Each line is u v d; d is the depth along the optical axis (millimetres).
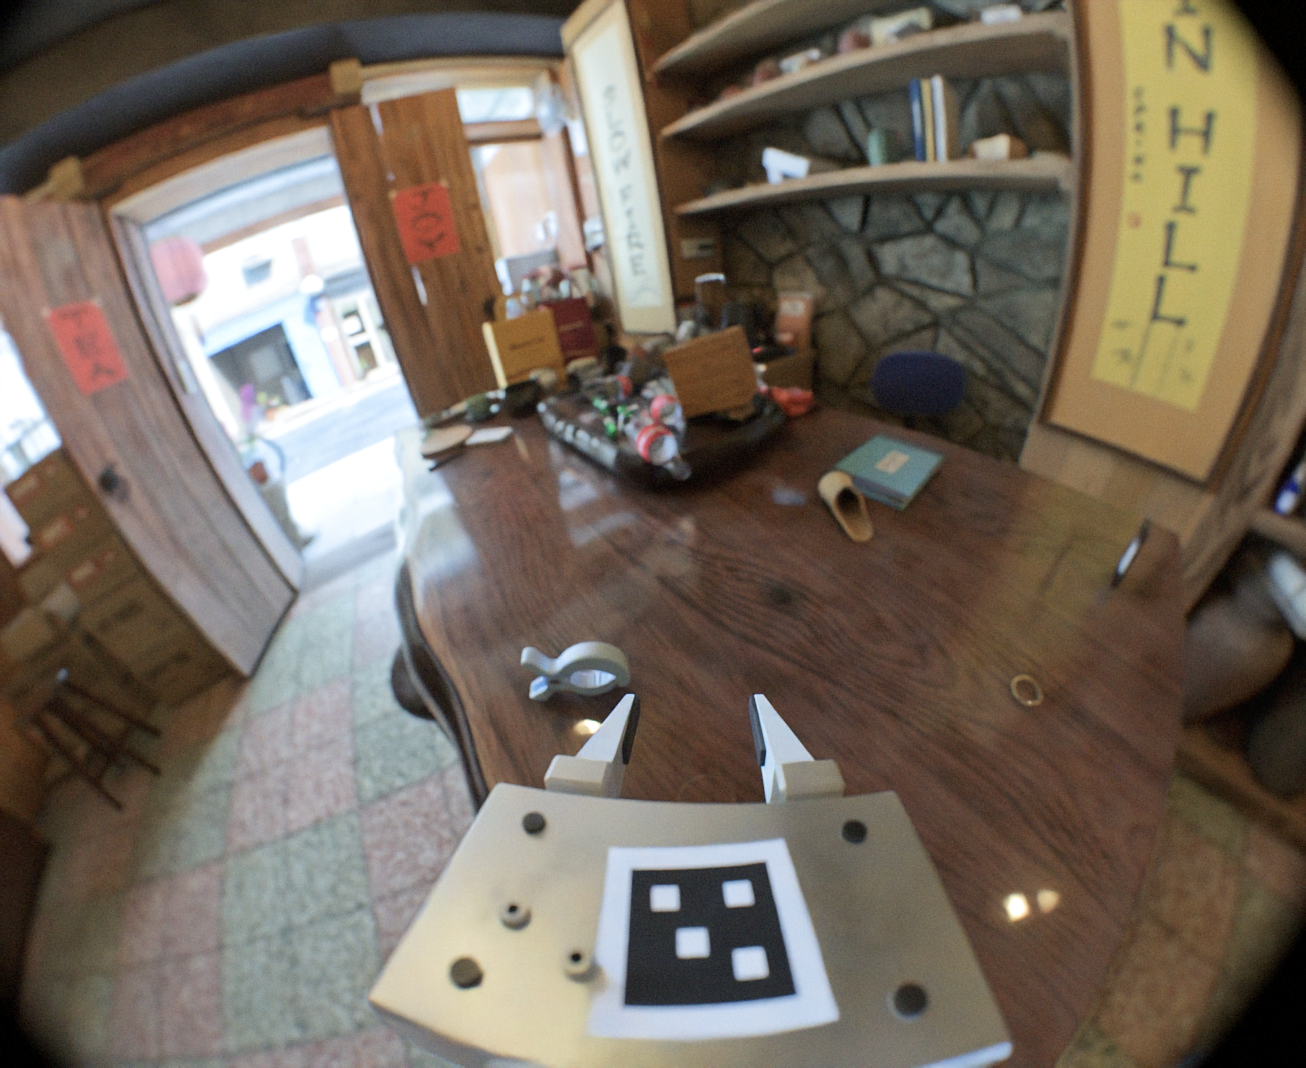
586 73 1143
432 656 402
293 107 893
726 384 637
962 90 520
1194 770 354
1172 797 363
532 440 884
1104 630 240
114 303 767
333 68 881
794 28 670
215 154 817
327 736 1083
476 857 67
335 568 1964
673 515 547
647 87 1009
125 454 867
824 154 950
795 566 424
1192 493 366
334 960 507
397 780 951
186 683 1207
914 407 1049
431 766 989
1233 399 247
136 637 1016
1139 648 207
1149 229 277
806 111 888
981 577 345
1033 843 145
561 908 56
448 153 1316
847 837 63
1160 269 292
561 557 510
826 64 598
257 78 725
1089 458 562
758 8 596
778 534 475
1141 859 93
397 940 576
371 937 573
